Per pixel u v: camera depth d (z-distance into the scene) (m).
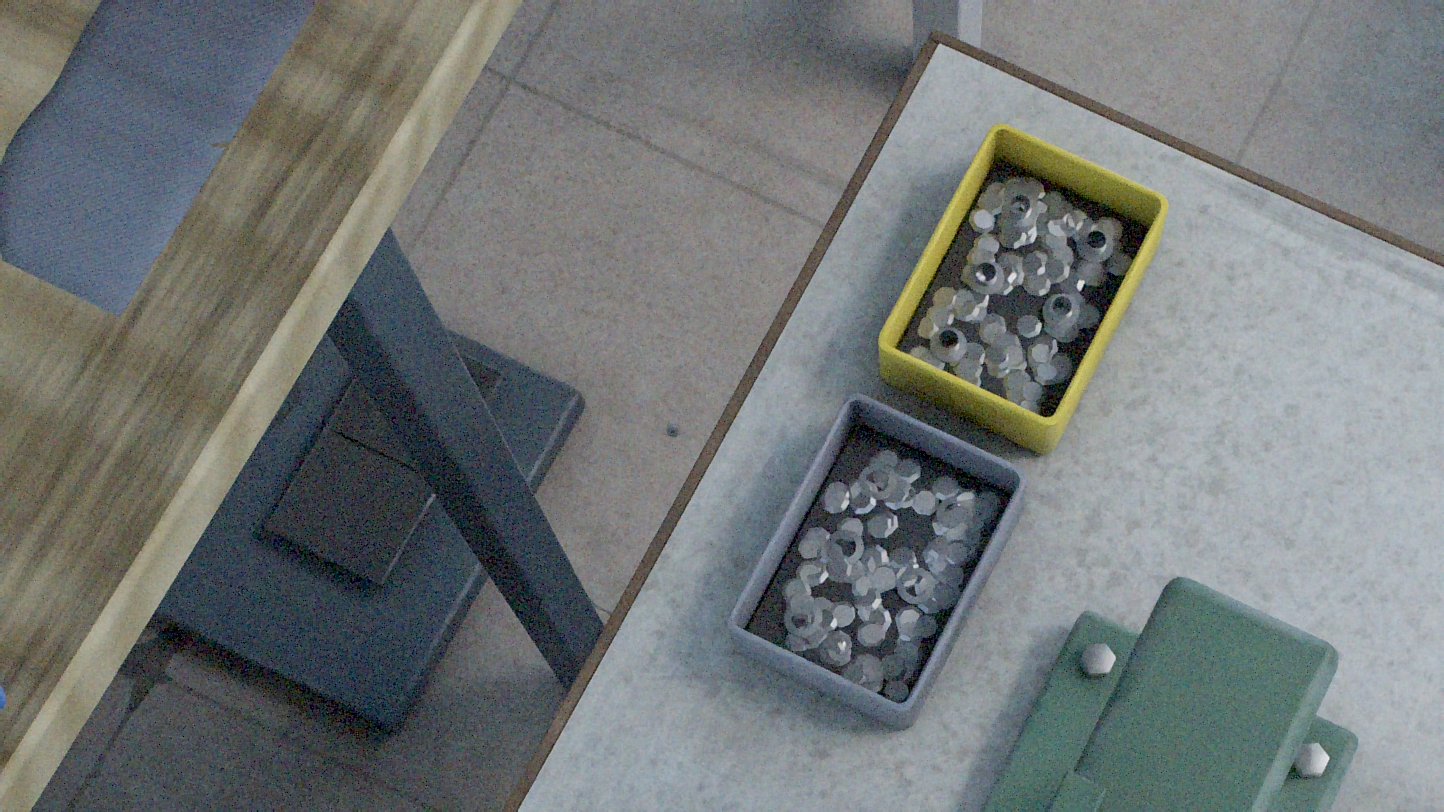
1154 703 0.612
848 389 0.874
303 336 0.839
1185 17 1.751
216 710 1.614
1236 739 0.610
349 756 1.606
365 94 0.848
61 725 0.801
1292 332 0.881
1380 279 0.886
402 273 0.925
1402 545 0.860
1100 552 0.859
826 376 0.876
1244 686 0.613
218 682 1.619
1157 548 0.859
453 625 1.612
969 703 0.844
